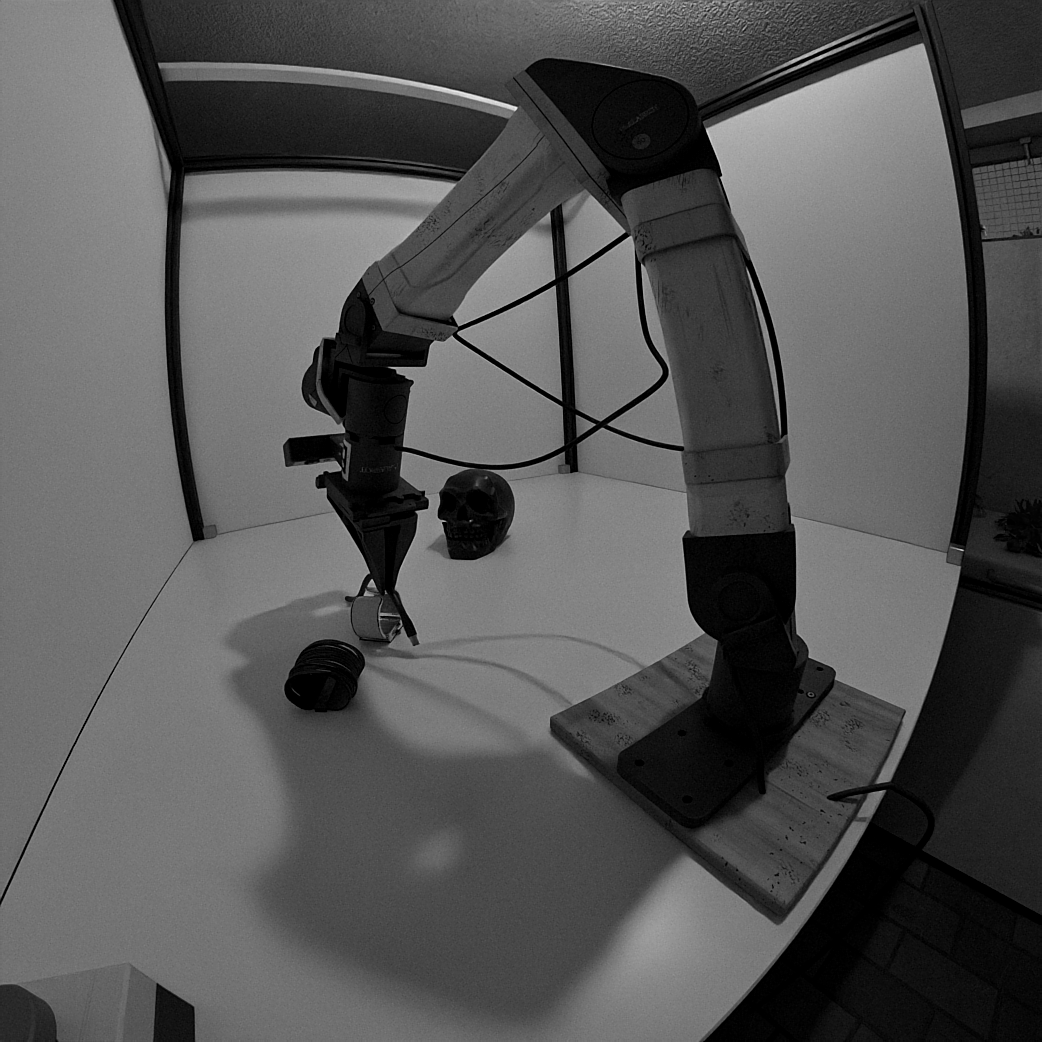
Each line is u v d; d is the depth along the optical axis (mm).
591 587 532
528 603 500
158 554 574
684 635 401
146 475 564
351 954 125
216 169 659
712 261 179
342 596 537
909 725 216
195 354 771
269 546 769
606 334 1133
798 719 233
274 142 952
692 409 209
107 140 291
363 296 302
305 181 788
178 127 712
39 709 187
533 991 112
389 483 385
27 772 150
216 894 140
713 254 177
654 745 238
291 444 402
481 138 1164
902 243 441
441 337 346
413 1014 101
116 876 129
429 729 296
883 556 520
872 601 401
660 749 234
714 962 113
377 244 932
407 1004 105
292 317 874
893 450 558
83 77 195
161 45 426
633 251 967
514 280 1154
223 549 762
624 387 1123
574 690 336
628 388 1111
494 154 220
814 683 264
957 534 457
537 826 207
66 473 299
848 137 436
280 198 771
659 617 442
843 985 410
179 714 283
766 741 218
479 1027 97
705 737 237
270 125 859
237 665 368
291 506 973
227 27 454
